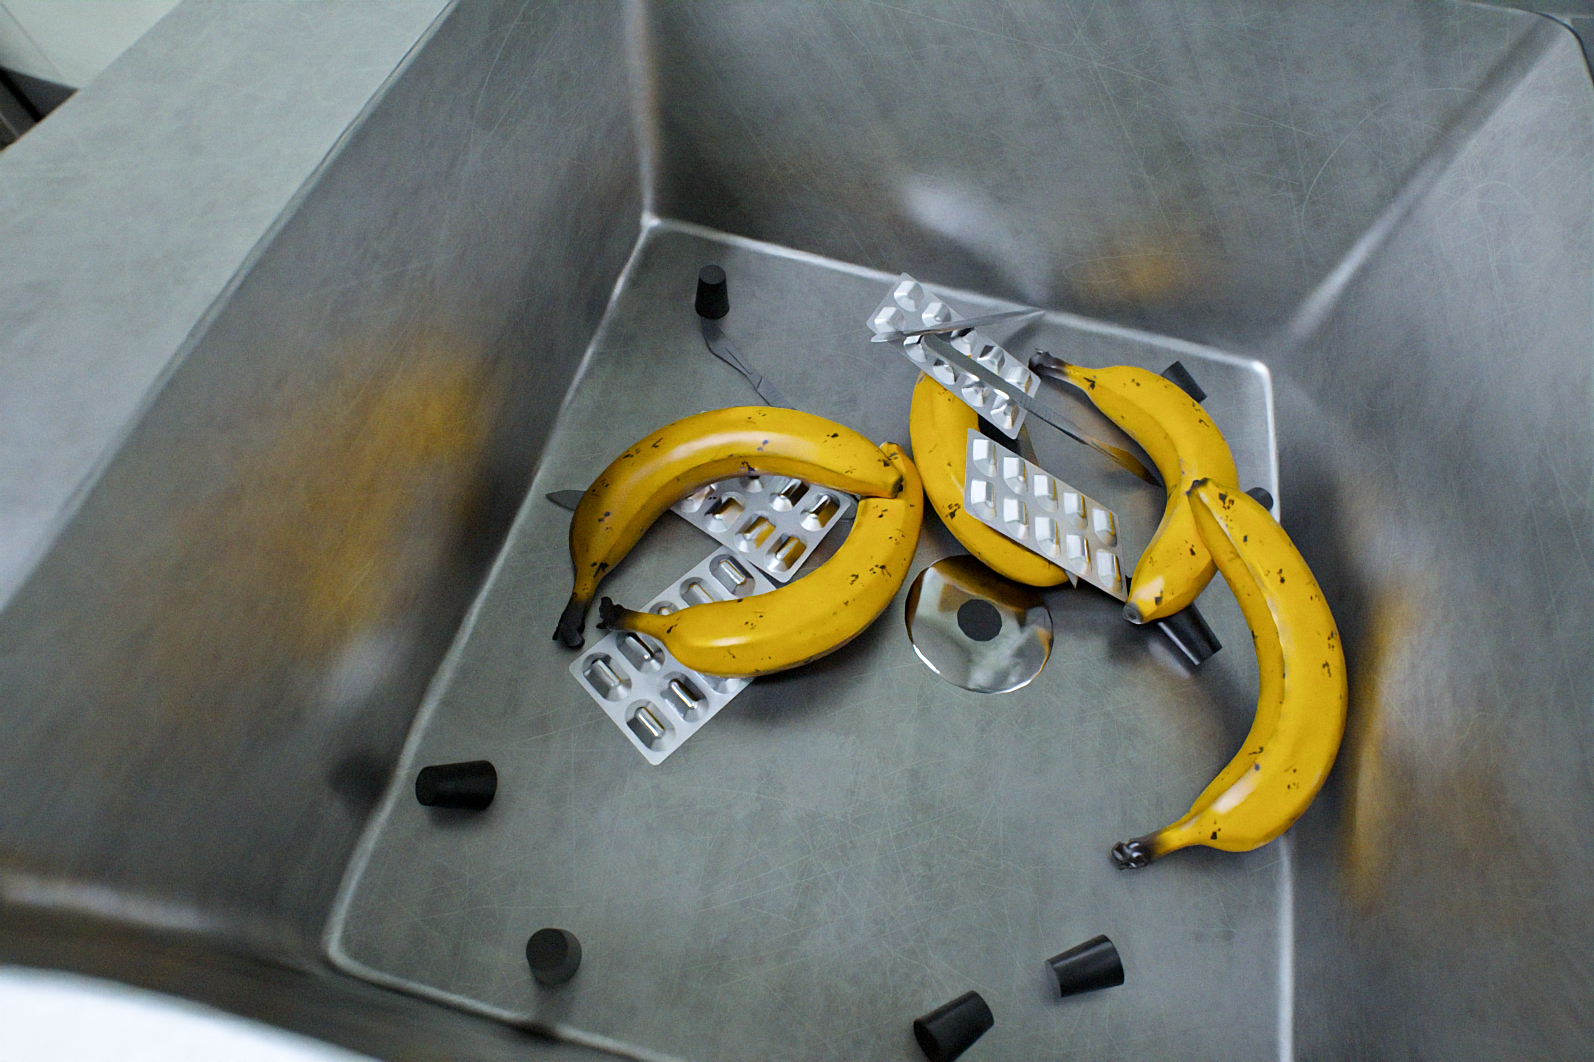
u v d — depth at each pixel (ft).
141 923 0.757
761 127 1.606
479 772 1.194
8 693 0.607
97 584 0.663
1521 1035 0.870
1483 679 1.023
